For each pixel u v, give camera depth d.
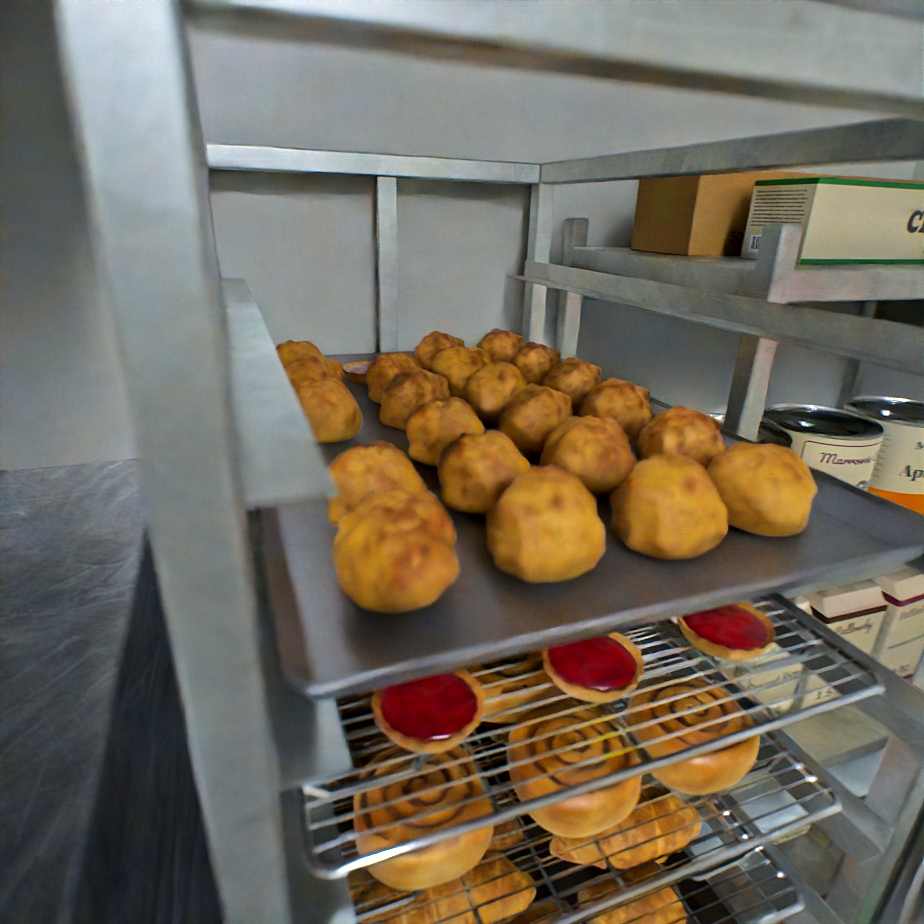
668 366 1.070
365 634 0.298
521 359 0.688
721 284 0.631
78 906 0.287
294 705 0.257
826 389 1.234
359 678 0.246
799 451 0.830
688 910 0.495
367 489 0.368
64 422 0.765
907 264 0.706
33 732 0.369
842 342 0.431
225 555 0.181
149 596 0.568
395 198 0.759
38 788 0.334
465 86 0.788
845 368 1.231
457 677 0.389
